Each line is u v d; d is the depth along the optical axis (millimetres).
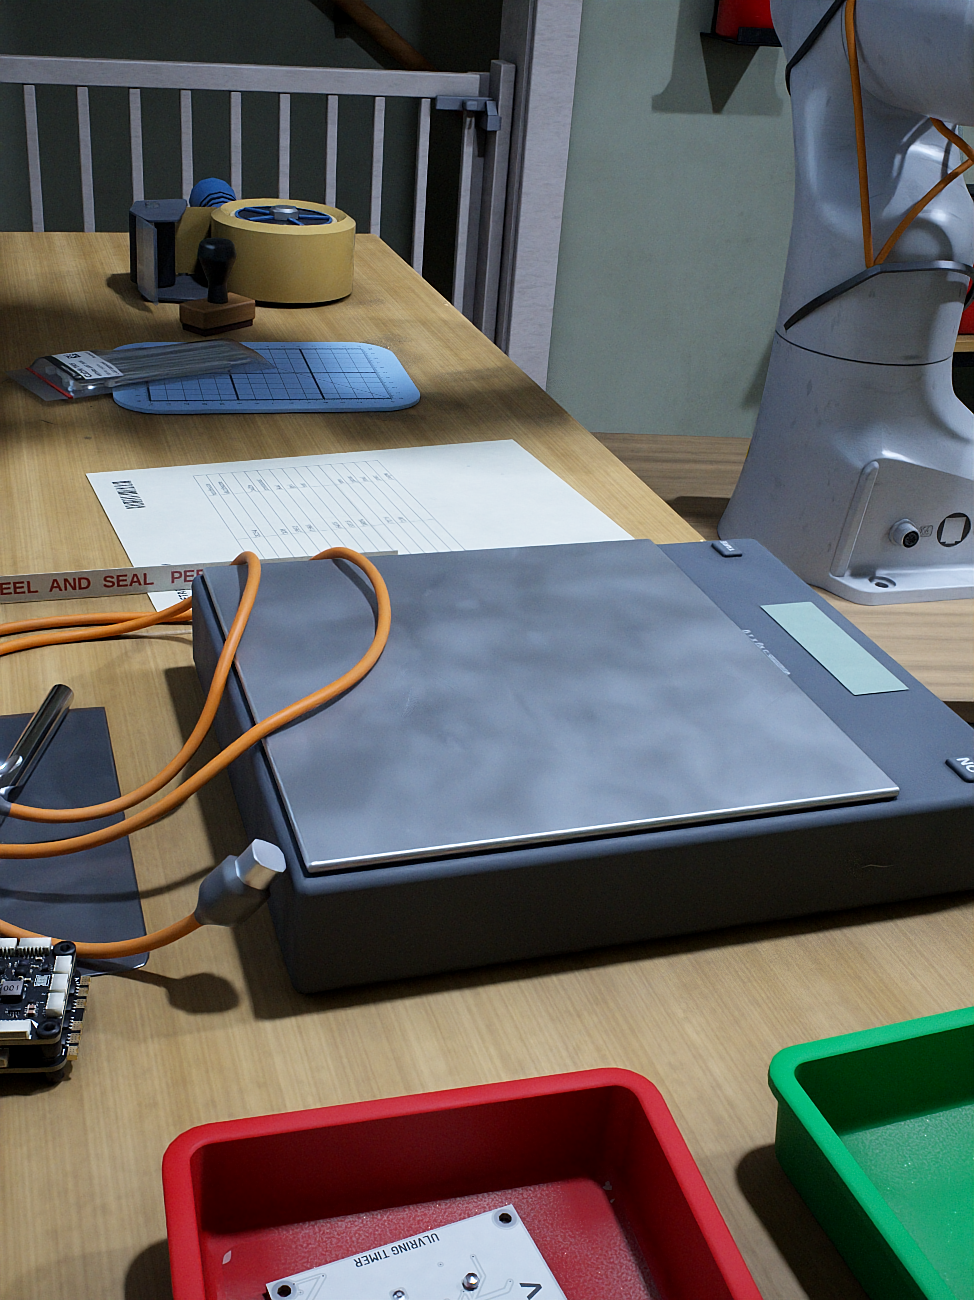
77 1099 371
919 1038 372
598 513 742
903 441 893
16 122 2948
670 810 426
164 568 623
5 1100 369
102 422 808
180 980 413
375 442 812
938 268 840
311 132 3135
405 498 741
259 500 725
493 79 2204
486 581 556
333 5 3031
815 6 845
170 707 544
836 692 506
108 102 2984
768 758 456
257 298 1037
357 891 394
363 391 880
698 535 728
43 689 549
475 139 2259
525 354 2343
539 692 483
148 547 666
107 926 431
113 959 418
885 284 851
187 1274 293
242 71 2087
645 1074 394
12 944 392
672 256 2360
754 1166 368
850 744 468
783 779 446
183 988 410
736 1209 355
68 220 3065
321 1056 391
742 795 436
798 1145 353
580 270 2322
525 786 432
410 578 553
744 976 432
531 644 513
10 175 2990
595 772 442
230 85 2090
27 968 388
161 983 411
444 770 436
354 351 952
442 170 3260
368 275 1144
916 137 875
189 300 1031
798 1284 337
